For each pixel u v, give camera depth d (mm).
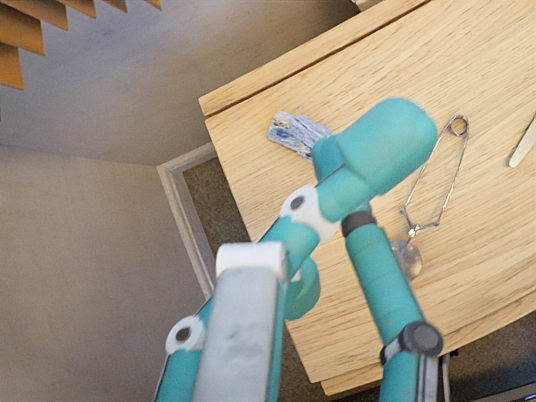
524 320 901
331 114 507
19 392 531
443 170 449
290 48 896
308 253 142
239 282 103
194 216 1261
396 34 507
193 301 1058
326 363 424
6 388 518
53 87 705
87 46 644
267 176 511
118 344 770
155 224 1111
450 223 430
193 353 122
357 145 146
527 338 880
